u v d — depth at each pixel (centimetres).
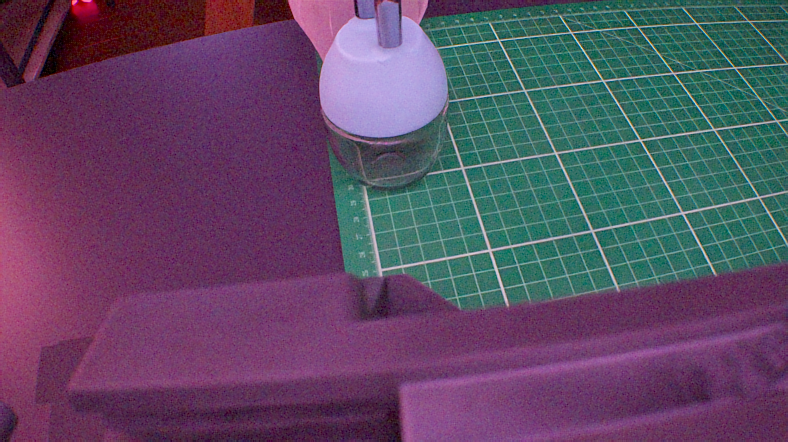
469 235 25.1
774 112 29.2
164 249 25.9
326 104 22.5
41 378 22.0
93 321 23.7
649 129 28.6
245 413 5.6
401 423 5.3
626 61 32.1
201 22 190.7
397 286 10.5
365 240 25.2
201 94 32.6
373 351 5.1
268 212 26.9
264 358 5.2
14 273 25.4
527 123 29.1
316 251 25.4
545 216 25.5
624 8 35.6
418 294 10.1
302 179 28.0
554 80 31.1
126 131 31.1
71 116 32.5
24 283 25.1
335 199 26.7
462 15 35.4
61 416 20.9
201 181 28.3
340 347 5.2
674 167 26.9
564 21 34.7
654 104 29.7
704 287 5.2
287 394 5.1
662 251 24.0
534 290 23.3
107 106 32.7
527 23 34.6
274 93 32.1
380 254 24.7
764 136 28.0
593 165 27.2
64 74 35.4
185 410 5.2
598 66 31.8
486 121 29.4
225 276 24.8
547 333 5.0
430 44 21.9
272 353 5.2
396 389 5.1
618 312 5.1
